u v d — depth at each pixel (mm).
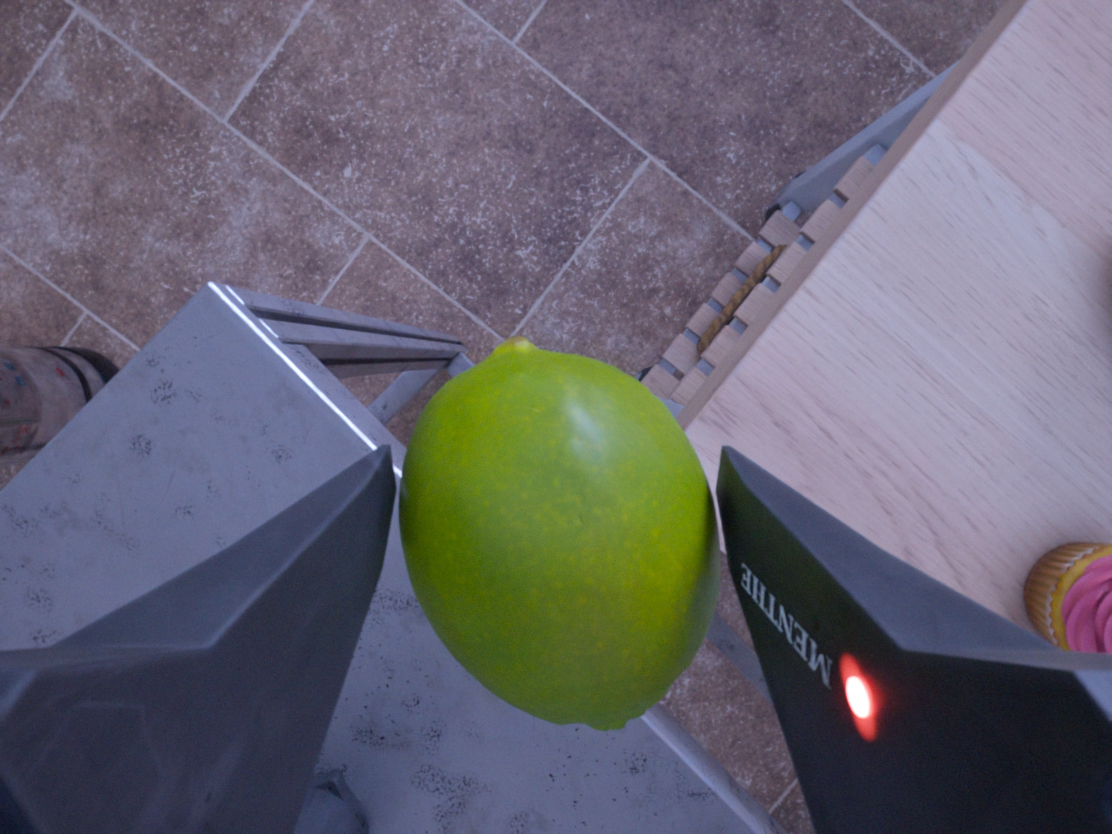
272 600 84
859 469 356
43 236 1201
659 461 112
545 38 1183
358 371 594
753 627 110
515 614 104
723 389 353
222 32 1177
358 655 360
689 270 1217
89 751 57
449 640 115
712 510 123
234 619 76
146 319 1215
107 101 1184
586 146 1198
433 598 112
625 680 109
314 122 1190
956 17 1187
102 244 1203
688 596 111
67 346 1217
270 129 1190
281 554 89
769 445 355
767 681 106
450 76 1186
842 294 349
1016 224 347
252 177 1197
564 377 115
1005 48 340
